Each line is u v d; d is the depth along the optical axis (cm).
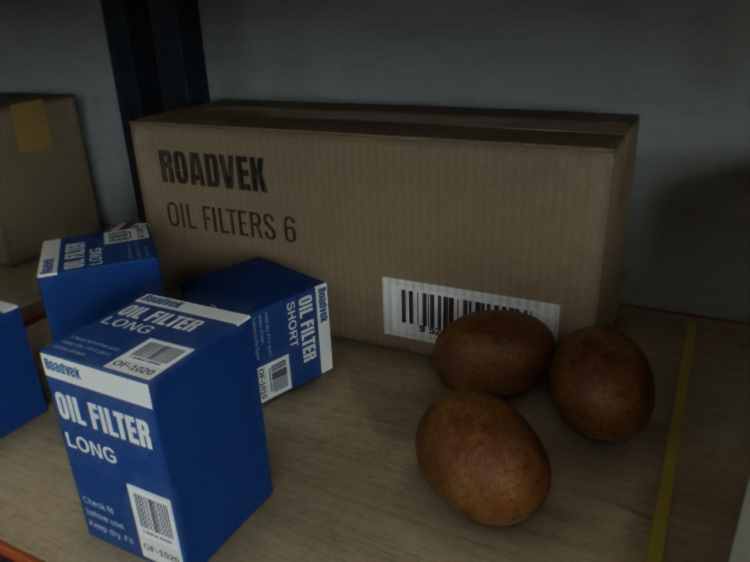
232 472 39.2
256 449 41.1
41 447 49.0
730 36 57.3
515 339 48.4
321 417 51.4
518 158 49.0
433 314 57.5
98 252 49.4
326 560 38.2
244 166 60.8
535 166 48.7
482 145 49.9
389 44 71.8
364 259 58.7
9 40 98.8
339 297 61.5
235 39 80.5
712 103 59.8
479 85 69.0
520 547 38.5
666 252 66.5
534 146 48.1
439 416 40.0
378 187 55.3
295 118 62.1
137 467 35.2
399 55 71.8
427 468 39.6
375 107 66.5
